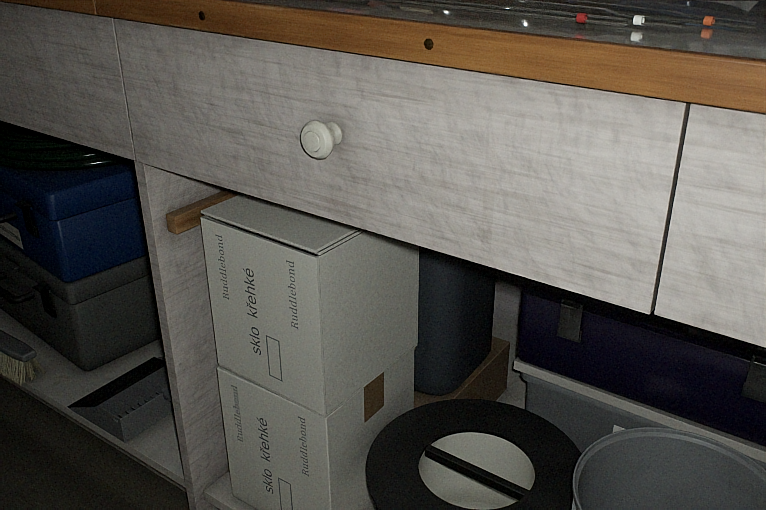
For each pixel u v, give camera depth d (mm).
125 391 1351
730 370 977
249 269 912
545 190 589
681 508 900
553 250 605
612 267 580
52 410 1454
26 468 1312
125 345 1452
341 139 692
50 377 1397
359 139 681
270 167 763
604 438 861
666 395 1044
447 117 618
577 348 1099
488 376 1268
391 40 599
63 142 1344
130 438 1240
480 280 1155
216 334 1007
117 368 1422
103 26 840
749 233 510
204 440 1110
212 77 766
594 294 597
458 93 604
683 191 526
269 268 889
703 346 989
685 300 554
